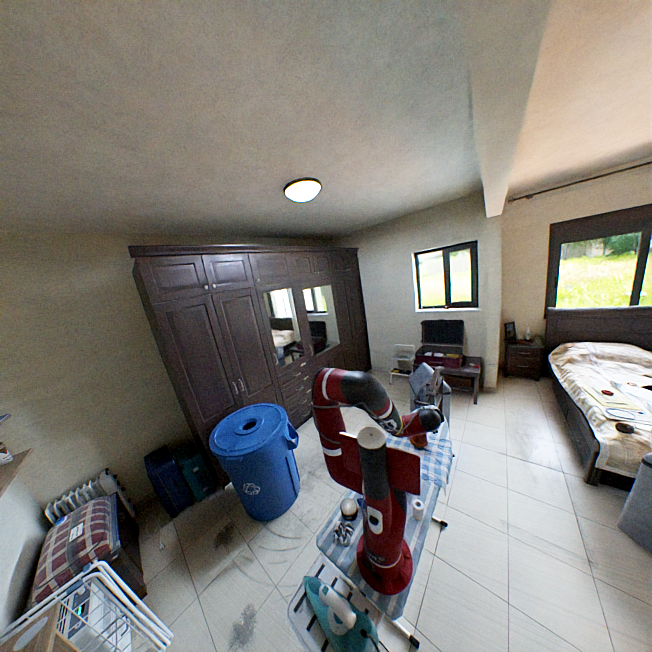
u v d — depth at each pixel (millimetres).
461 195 2409
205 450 1903
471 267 2721
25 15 417
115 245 1754
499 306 2447
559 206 2363
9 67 500
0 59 479
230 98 764
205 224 2039
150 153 955
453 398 2815
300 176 1485
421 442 1101
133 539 1473
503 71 461
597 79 865
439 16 579
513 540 1210
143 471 1953
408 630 951
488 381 2767
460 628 921
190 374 1752
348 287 3615
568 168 1911
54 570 991
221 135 947
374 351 4125
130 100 680
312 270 2866
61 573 995
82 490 1503
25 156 785
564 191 2252
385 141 1209
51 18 434
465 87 864
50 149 787
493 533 1272
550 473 1550
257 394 2273
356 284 3820
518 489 1498
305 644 521
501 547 1192
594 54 739
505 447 1887
